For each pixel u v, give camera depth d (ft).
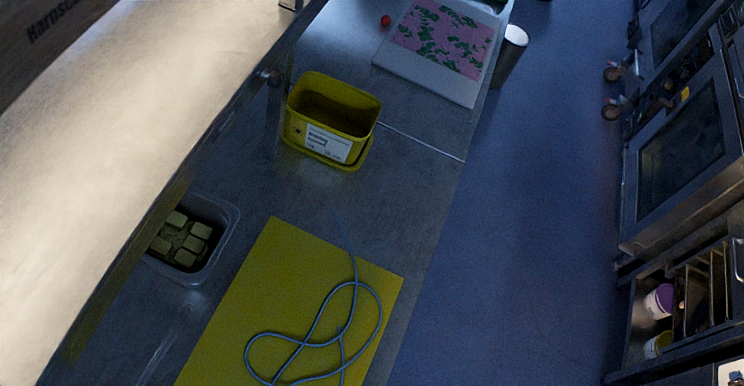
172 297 2.906
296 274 3.092
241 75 2.105
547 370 6.243
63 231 1.571
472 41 4.741
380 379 2.920
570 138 8.685
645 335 6.213
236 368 2.703
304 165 3.620
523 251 7.176
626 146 7.912
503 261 7.013
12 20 0.720
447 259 6.841
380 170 3.740
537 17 10.550
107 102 1.887
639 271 6.636
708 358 5.291
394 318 3.152
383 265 3.335
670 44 8.696
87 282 1.503
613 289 7.157
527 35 8.171
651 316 6.359
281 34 2.288
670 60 7.326
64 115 1.810
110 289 1.616
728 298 4.738
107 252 1.574
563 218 7.670
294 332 2.893
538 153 8.294
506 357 6.238
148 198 1.714
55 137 1.750
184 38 2.153
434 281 6.621
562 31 10.502
